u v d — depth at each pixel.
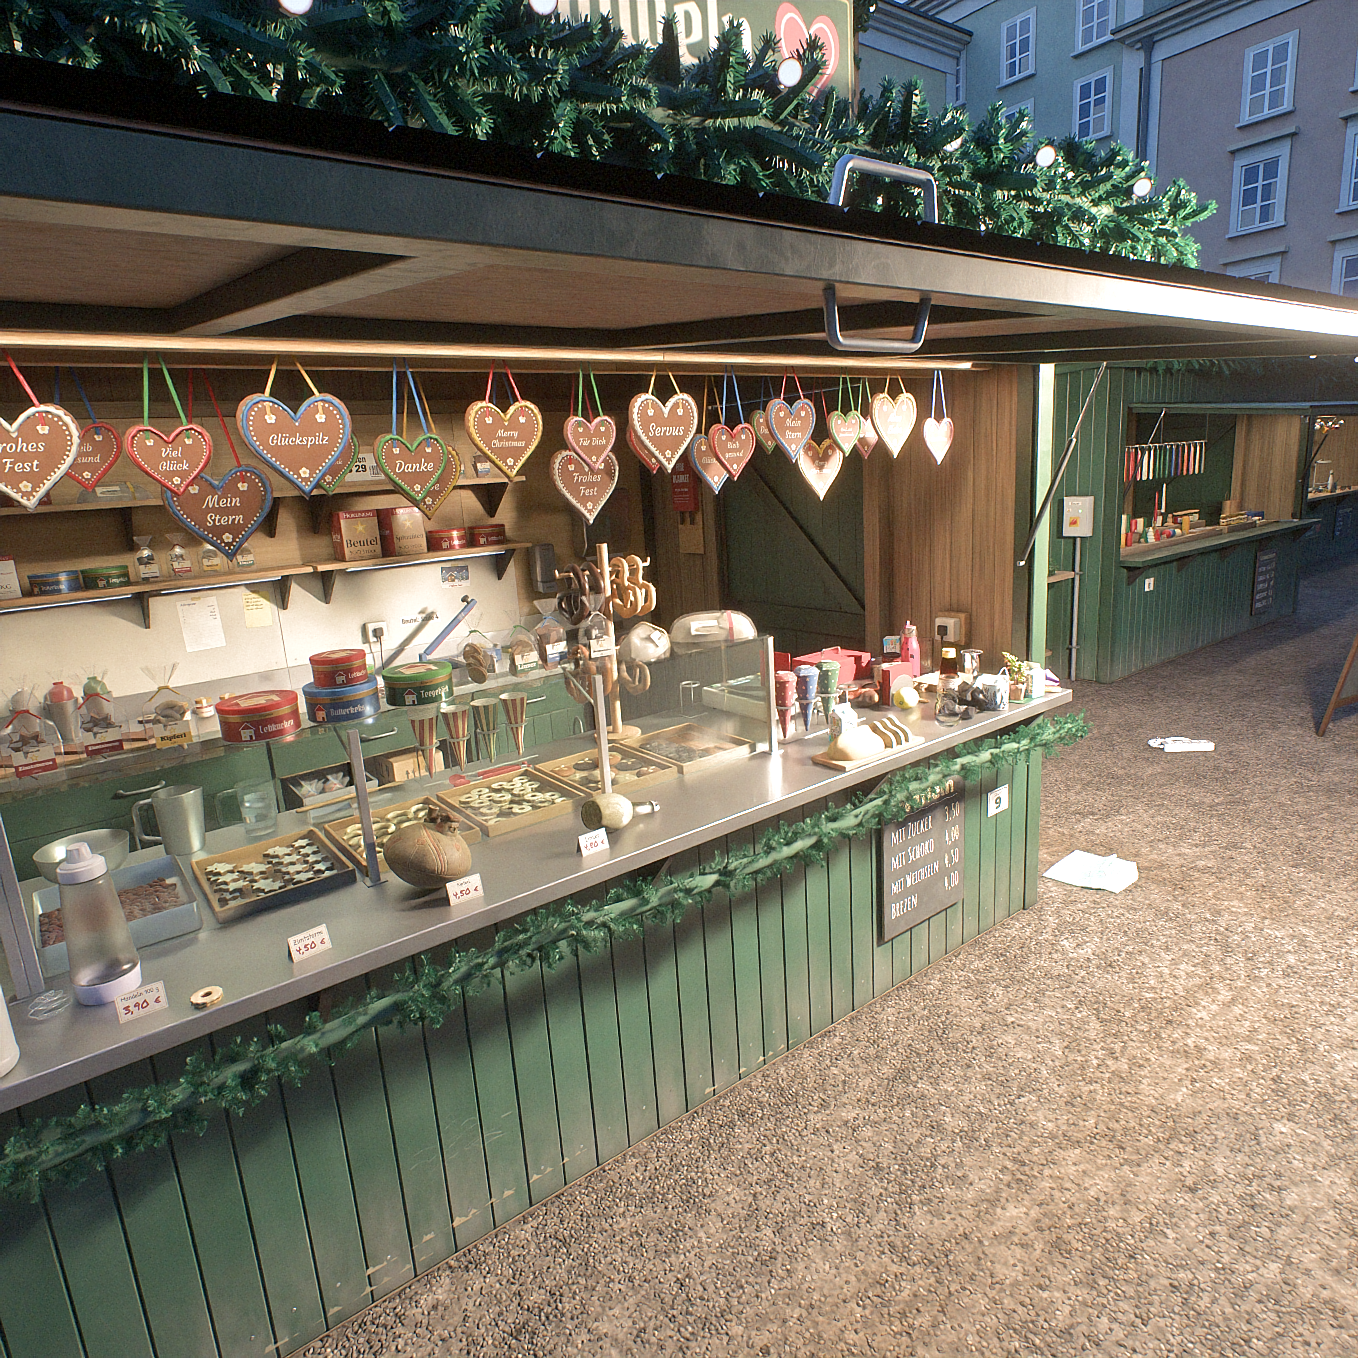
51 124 0.415
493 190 0.548
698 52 1.847
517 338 1.682
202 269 0.919
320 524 3.755
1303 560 11.241
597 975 2.130
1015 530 3.061
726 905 2.363
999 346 2.000
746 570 4.319
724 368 2.634
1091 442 6.141
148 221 0.472
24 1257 1.474
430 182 0.524
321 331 1.470
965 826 3.011
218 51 1.121
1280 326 1.292
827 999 2.687
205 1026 1.444
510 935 1.767
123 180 0.436
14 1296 1.473
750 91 1.590
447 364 2.123
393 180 0.511
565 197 0.577
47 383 3.203
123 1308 1.582
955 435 3.244
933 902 2.925
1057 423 6.309
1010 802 3.166
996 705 2.809
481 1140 1.998
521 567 4.428
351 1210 1.825
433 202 0.528
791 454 2.635
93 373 3.282
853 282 0.752
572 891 1.853
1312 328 1.364
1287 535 8.052
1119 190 2.333
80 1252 1.526
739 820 2.123
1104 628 6.312
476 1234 2.024
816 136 1.664
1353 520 12.173
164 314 1.331
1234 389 6.949
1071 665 6.526
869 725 2.526
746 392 3.985
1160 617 6.737
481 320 1.557
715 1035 2.409
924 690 3.089
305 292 0.811
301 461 1.811
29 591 3.230
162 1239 1.605
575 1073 2.133
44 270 0.923
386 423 3.922
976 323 1.184
